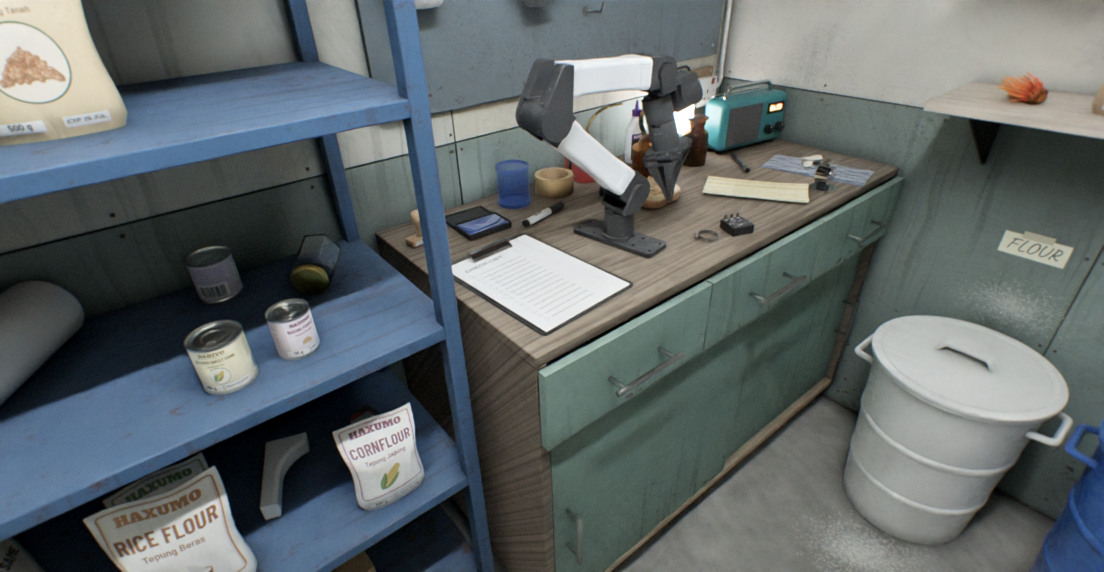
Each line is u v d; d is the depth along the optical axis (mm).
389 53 1113
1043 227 1304
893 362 1340
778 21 1621
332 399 1312
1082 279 1281
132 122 666
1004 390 1237
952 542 1474
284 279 1069
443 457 1148
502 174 1307
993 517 1532
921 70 1386
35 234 892
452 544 1380
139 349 891
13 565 822
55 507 648
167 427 738
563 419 927
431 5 1070
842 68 1529
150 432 731
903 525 1455
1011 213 1343
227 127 629
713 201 1341
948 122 1379
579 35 1387
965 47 1302
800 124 1676
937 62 1354
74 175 540
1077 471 1422
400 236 1237
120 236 963
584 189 1438
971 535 1489
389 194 1251
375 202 1237
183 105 736
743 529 1528
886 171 1470
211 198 1030
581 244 1172
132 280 1002
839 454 1738
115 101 634
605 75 960
